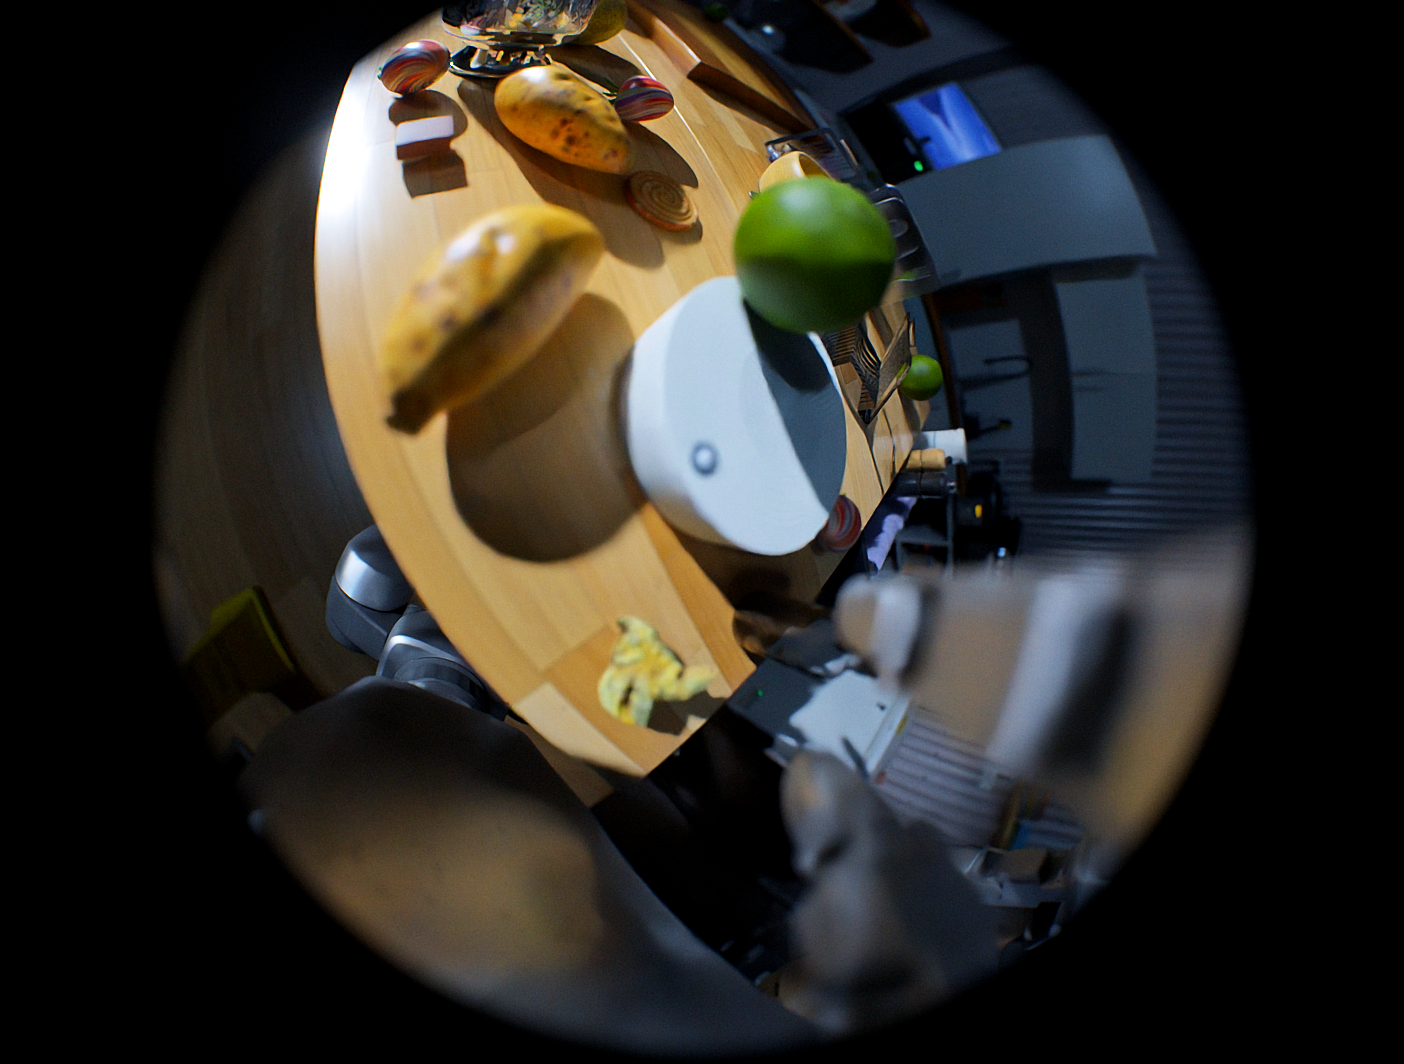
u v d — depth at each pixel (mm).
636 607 145
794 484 153
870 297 89
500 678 102
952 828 611
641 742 145
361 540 193
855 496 292
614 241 127
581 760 122
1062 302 559
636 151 126
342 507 502
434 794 58
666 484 123
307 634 380
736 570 187
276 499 335
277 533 336
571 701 122
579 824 95
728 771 945
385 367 52
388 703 87
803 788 58
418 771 63
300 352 339
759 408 135
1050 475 1104
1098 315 441
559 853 67
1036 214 383
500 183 83
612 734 134
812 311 98
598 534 133
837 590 409
